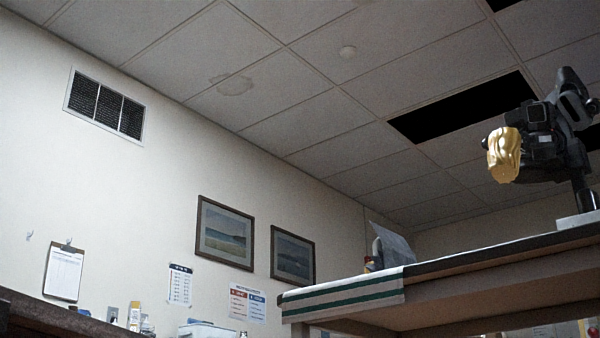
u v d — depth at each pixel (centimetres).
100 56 376.7
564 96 155.8
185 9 337.2
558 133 128.2
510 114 138.1
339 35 361.2
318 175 550.1
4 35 324.6
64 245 317.6
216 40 364.4
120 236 352.9
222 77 401.9
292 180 524.0
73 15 338.7
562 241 86.7
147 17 342.8
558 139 127.2
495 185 575.3
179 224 396.3
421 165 532.2
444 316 136.3
